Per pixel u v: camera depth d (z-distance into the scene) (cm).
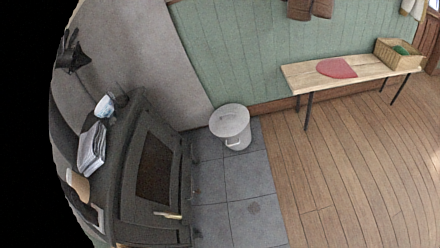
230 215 75.2
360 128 104.5
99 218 14.5
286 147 101.9
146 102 53.7
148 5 44.0
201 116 106.1
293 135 107.4
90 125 39.8
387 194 70.3
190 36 65.3
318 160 93.2
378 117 108.6
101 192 21.3
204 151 104.4
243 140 93.8
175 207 50.4
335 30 78.7
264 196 81.6
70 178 11.9
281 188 84.4
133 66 62.9
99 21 34.1
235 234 67.7
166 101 87.8
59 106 23.5
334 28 77.6
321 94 119.6
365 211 67.4
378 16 72.6
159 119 61.6
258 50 80.8
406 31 82.3
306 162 93.4
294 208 75.9
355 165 87.2
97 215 14.6
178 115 99.8
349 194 76.2
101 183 23.1
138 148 41.0
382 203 67.6
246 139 96.4
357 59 87.2
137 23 47.7
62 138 15.5
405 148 87.0
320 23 74.2
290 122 115.0
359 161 88.5
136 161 38.2
